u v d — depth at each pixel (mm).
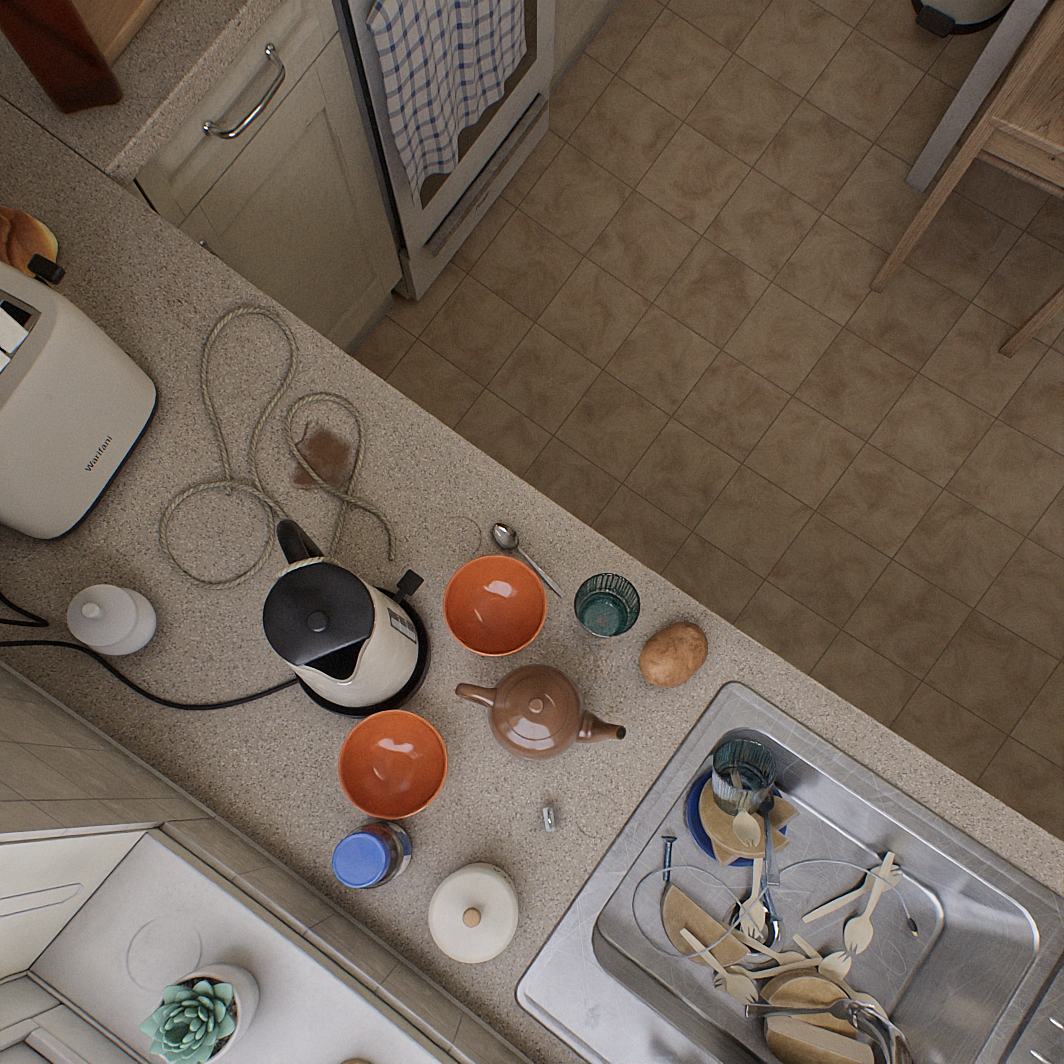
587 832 991
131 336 1098
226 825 987
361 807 931
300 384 1090
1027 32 1767
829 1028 1083
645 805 994
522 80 1885
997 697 1943
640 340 2096
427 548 1053
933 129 2187
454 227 1936
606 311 2109
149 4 1162
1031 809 1900
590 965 963
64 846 709
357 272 1793
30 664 1024
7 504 942
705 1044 974
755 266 2129
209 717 1014
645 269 2128
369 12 1391
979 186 2161
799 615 1975
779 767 1099
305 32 1338
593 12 2036
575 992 958
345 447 1076
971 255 2131
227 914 820
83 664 1024
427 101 1515
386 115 1558
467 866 946
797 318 2105
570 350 2091
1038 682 1950
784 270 2127
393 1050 799
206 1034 724
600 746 1010
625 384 2076
